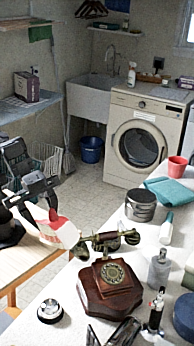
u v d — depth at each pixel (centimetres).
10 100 294.1
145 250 136.3
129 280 115.5
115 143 335.9
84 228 300.4
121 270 117.2
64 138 365.2
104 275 114.6
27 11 292.1
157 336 108.5
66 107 388.1
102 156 421.4
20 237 142.4
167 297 122.9
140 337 108.5
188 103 298.7
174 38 351.7
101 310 112.2
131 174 346.5
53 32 330.1
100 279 114.1
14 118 260.7
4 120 255.4
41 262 134.1
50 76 345.9
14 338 105.1
